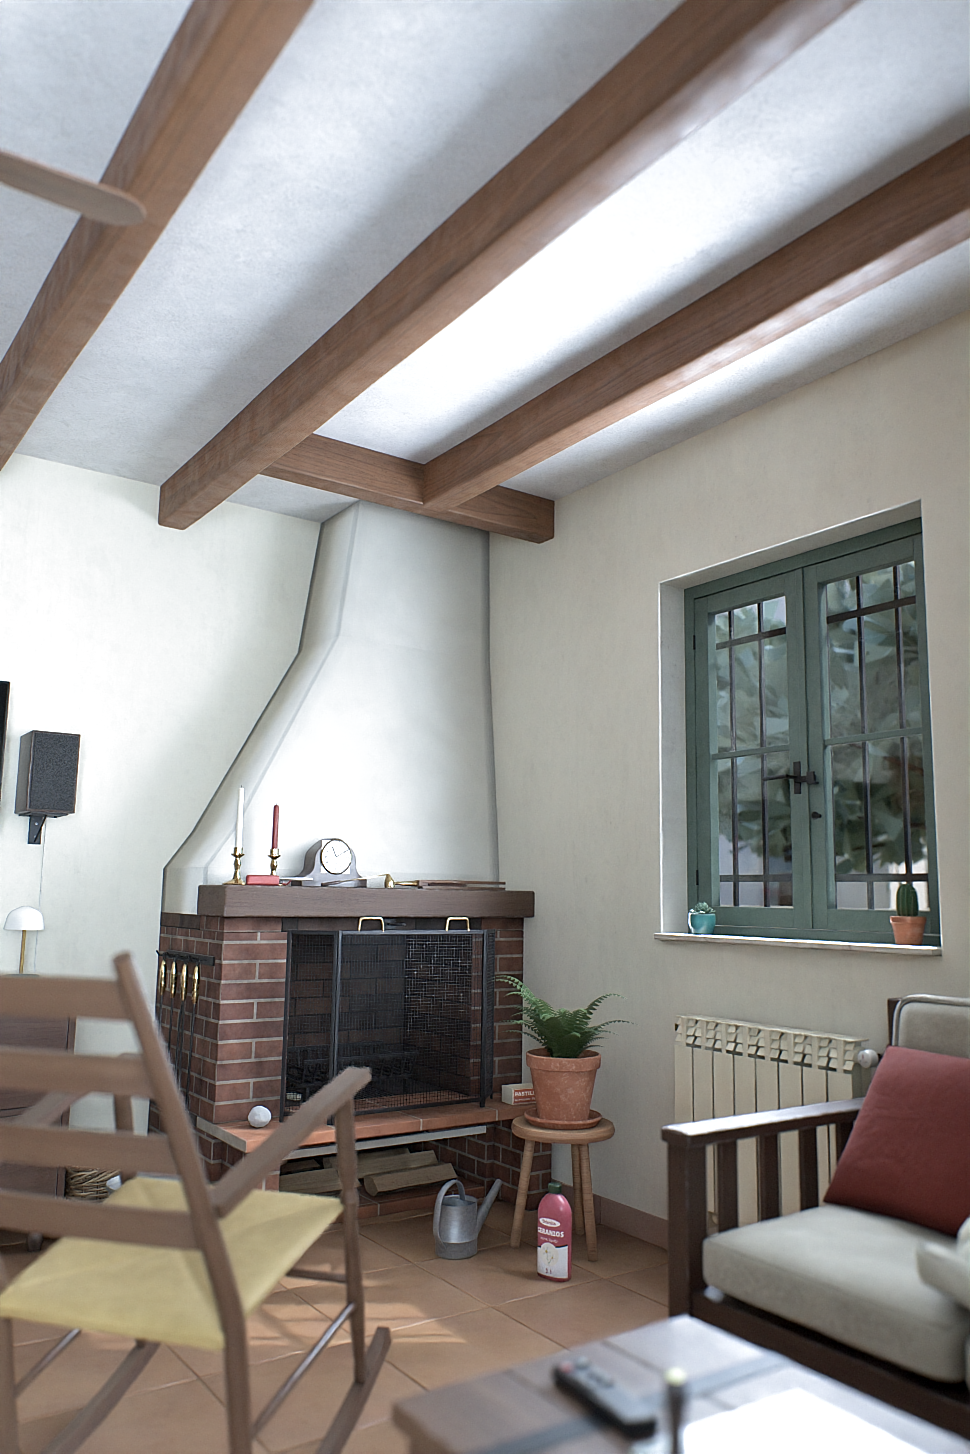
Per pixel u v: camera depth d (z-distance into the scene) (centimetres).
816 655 327.0
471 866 422.7
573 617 406.7
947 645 277.6
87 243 240.2
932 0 186.0
